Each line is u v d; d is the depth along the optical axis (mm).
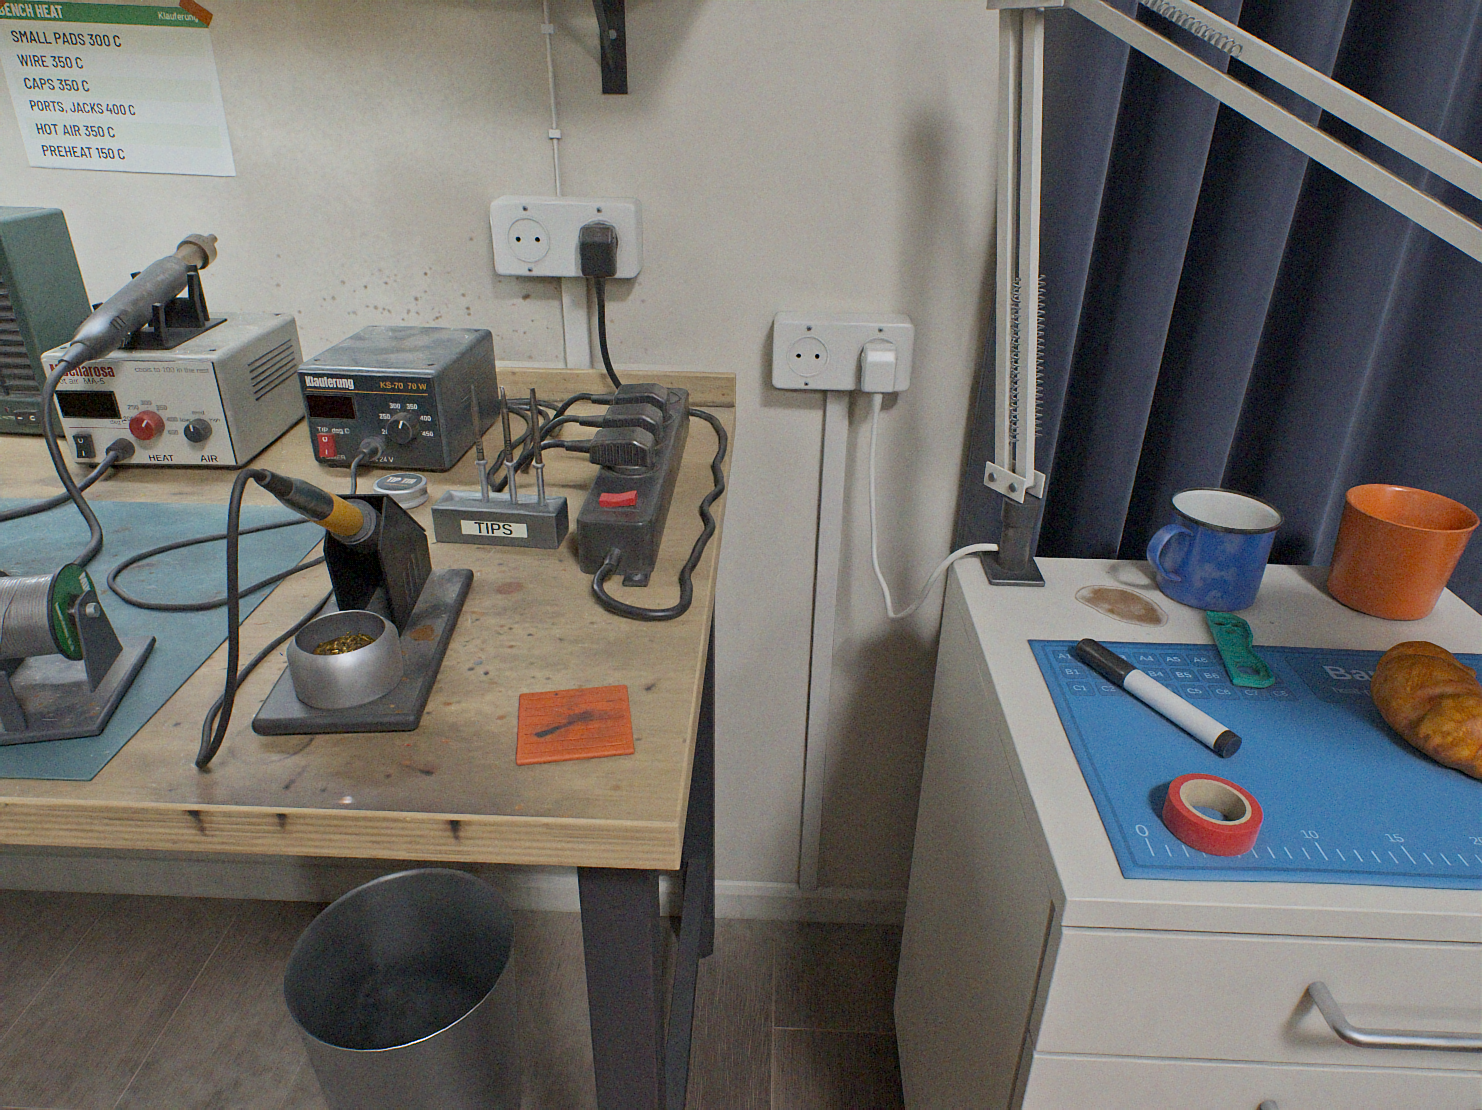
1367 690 712
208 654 589
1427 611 801
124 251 1008
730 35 897
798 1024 1243
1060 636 776
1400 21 775
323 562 701
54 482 822
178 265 850
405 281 1011
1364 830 581
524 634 618
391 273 1008
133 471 846
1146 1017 573
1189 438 947
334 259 1004
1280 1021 570
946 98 914
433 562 703
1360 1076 590
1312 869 552
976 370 1031
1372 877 547
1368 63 812
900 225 967
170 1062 1184
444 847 478
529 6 892
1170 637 777
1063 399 943
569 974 1305
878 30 891
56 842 487
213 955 1324
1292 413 929
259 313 931
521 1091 1157
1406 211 530
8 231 830
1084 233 847
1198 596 811
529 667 585
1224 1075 594
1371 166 541
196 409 817
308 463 869
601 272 932
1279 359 948
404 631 595
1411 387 939
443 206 976
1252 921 535
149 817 477
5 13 910
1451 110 843
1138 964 553
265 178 970
